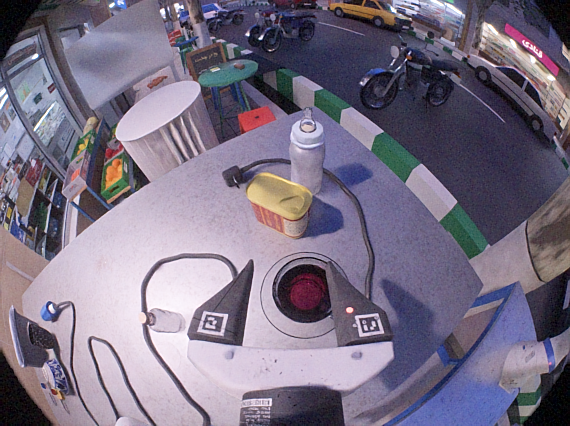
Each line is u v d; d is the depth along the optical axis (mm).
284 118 553
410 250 346
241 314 138
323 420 60
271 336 289
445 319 268
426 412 233
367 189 420
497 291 452
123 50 1299
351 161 460
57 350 195
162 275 344
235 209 411
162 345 273
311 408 66
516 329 268
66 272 332
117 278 336
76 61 935
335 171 447
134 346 264
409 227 370
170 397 217
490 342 287
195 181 455
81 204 1183
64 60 808
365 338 114
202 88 2273
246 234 382
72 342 227
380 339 117
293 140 316
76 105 1284
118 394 191
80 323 266
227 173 413
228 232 386
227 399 228
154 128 1161
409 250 346
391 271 330
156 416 184
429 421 212
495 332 298
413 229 367
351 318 131
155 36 1424
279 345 281
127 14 977
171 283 336
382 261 341
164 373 243
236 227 391
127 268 349
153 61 1654
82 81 1176
